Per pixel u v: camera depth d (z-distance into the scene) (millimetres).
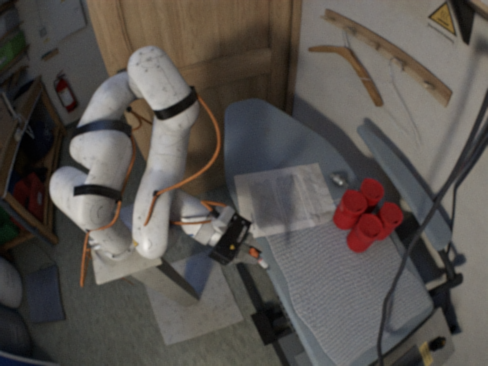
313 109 1244
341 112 1030
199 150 1532
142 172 2012
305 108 1317
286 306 575
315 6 830
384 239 651
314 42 978
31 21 1175
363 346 485
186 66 1055
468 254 519
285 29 1071
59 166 2128
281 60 1227
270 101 1440
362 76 737
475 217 479
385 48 609
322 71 1030
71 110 2157
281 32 1079
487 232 427
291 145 867
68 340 1190
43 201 1622
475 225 482
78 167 2096
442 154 576
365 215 586
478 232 469
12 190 1500
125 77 489
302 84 1242
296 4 920
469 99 396
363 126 770
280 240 672
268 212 724
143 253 453
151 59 404
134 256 646
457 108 455
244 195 759
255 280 1498
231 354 1234
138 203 455
